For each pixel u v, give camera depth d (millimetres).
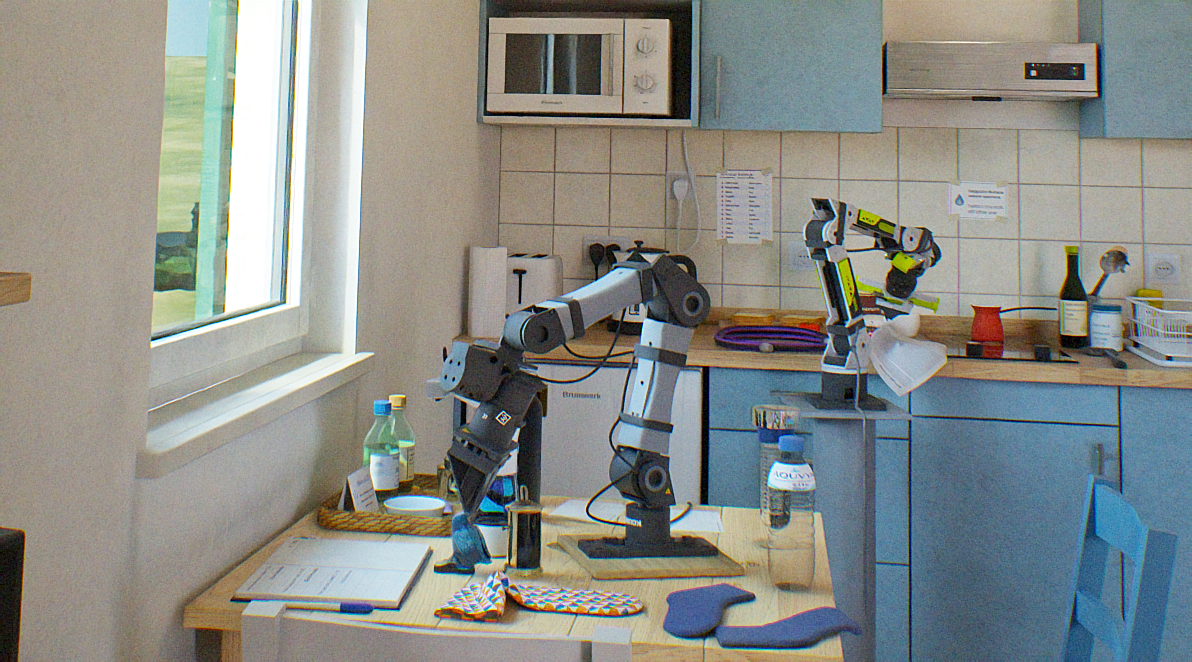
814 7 4007
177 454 1935
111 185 1806
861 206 4239
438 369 3616
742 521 2535
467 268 3958
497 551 2264
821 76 3984
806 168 4276
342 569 2138
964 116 4219
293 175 2842
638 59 4012
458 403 3790
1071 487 3529
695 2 4002
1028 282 4142
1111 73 3863
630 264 2296
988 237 4173
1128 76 3855
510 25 4081
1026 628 3512
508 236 4397
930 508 3576
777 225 4272
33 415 1617
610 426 3694
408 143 3298
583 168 4382
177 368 2228
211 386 2568
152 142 1926
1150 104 3839
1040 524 3531
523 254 4209
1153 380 3488
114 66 1812
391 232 3154
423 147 3442
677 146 4343
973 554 3549
